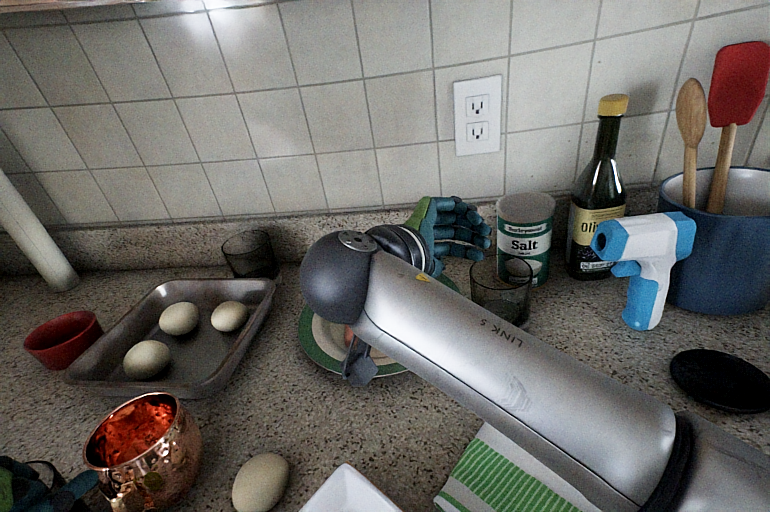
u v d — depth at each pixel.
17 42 0.739
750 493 0.227
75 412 0.648
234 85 0.720
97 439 0.489
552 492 0.446
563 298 0.682
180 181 0.834
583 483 0.259
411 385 0.584
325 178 0.787
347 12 0.640
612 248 0.537
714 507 0.227
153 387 0.592
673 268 0.612
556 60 0.639
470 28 0.630
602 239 0.560
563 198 0.737
